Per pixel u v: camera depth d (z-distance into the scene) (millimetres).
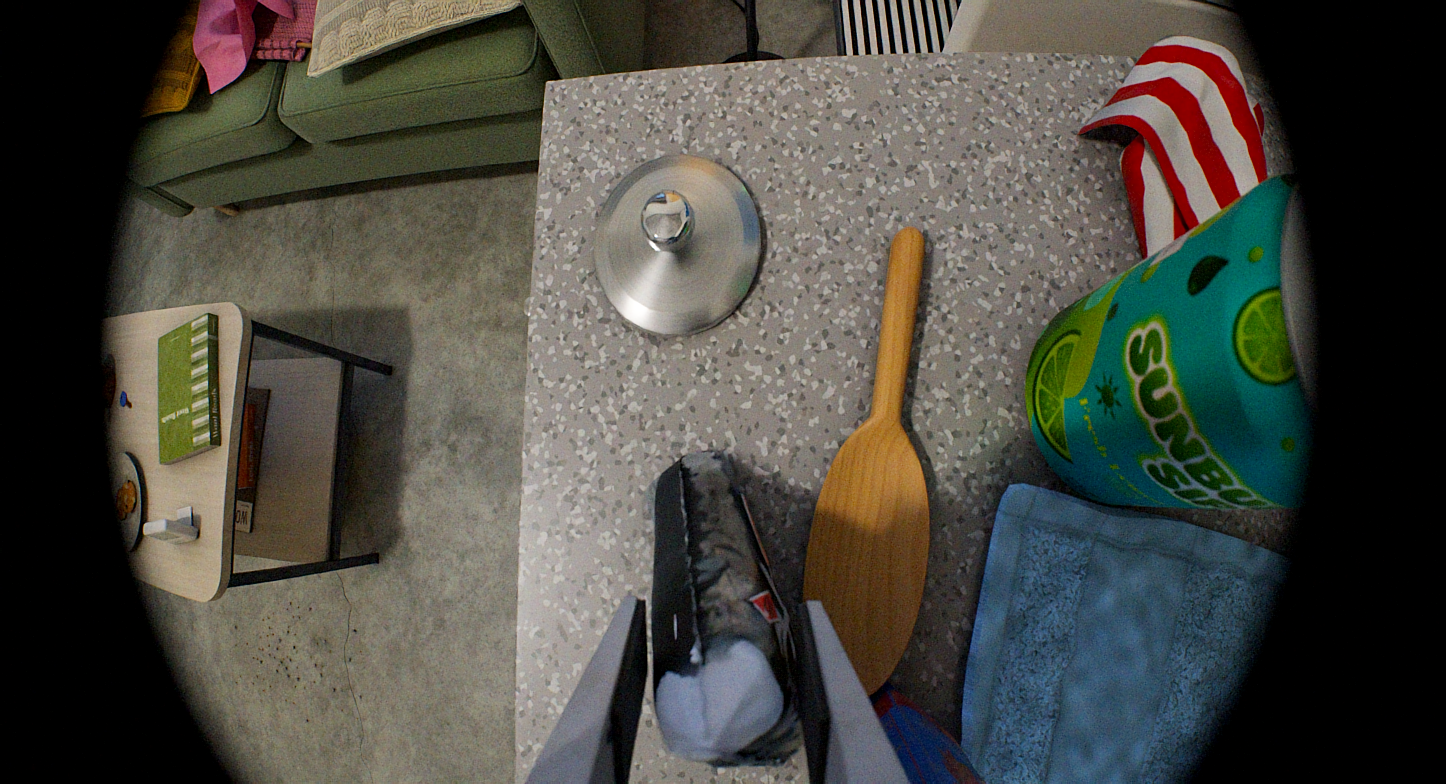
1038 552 174
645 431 202
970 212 203
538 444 205
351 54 767
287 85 866
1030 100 209
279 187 1129
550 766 79
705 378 203
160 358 776
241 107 870
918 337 197
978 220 202
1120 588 170
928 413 192
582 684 96
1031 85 210
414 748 1044
